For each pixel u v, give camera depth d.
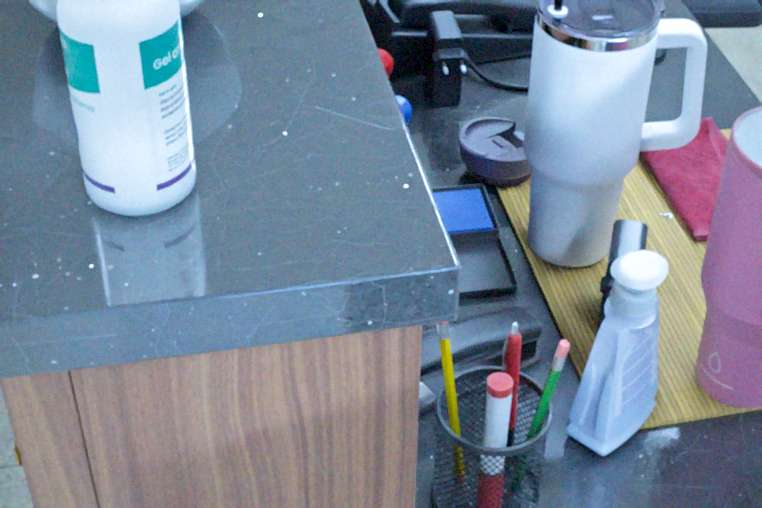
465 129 1.252
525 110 1.354
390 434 0.763
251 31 0.846
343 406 0.740
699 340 1.075
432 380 1.031
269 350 0.699
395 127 0.759
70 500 0.753
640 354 0.942
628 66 1.000
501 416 0.858
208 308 0.645
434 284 0.665
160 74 0.639
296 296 0.651
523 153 1.237
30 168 0.724
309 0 0.880
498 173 1.222
